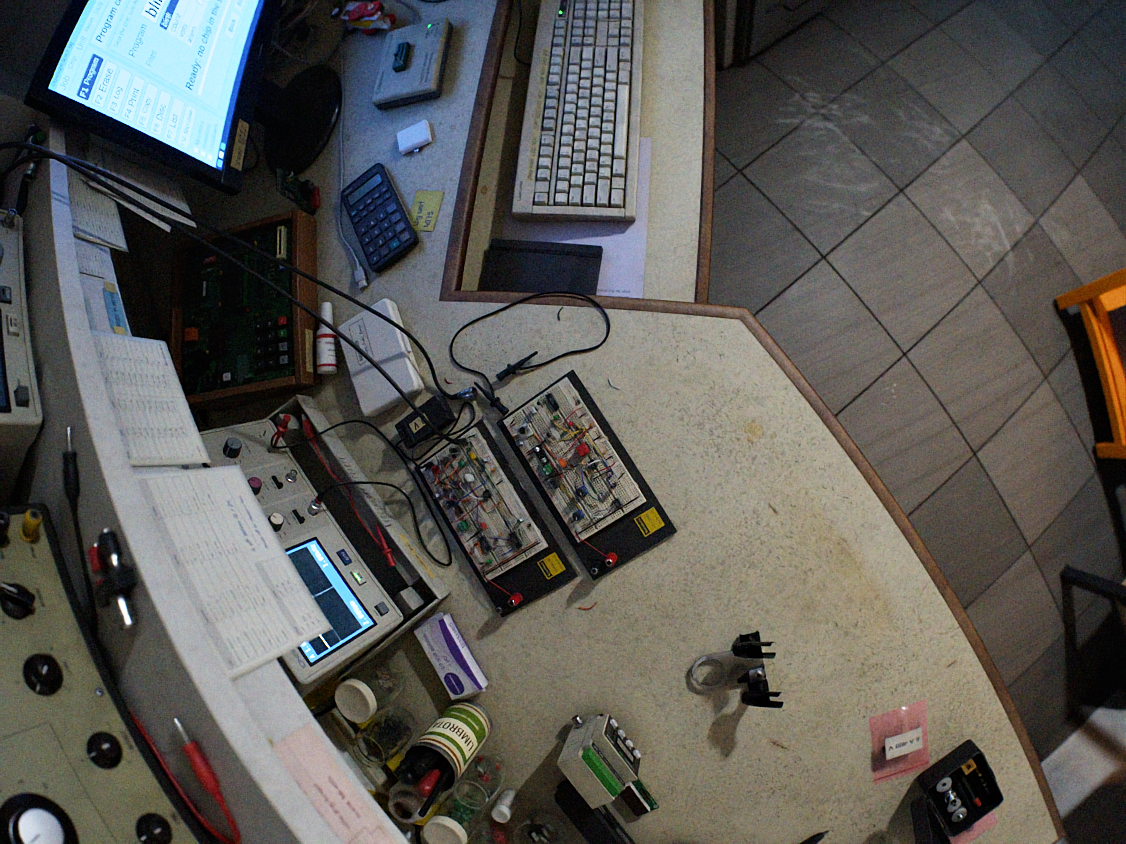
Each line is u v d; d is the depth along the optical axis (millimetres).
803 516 492
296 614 303
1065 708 879
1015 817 373
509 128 696
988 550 1011
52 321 244
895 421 1102
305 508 566
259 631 268
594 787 452
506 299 589
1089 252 914
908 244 1095
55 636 189
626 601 540
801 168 1177
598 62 631
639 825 521
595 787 451
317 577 514
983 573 1011
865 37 1111
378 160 653
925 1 1039
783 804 475
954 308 1059
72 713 170
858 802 449
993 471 1017
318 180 683
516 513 564
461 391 591
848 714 464
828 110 1153
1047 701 906
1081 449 929
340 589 524
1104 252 894
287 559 329
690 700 515
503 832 570
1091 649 870
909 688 445
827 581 481
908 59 1074
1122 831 419
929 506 1068
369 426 636
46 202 268
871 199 1123
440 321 613
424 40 610
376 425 633
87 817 138
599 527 538
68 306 244
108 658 215
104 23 301
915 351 1090
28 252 273
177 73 411
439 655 577
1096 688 845
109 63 324
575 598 556
